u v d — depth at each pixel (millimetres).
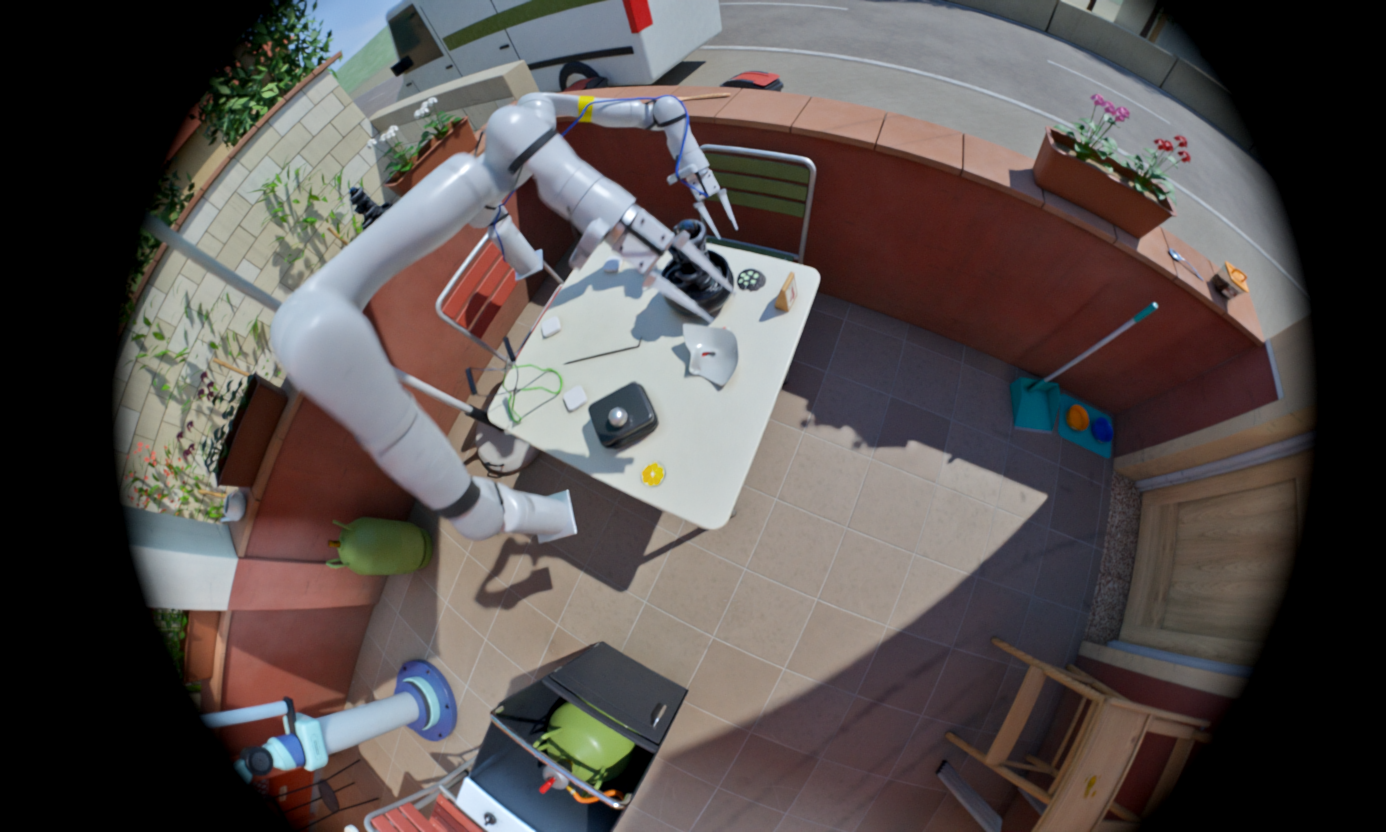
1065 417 1398
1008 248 1032
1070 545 1194
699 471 832
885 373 1625
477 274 1158
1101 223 743
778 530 1448
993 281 1196
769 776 1064
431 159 1178
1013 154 884
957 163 880
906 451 1484
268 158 1330
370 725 877
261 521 863
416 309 1408
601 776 688
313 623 1115
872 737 1072
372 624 1470
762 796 1029
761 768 1083
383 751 1160
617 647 1346
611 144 1413
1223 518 663
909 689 1125
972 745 968
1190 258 652
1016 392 1443
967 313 1426
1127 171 641
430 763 1145
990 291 1247
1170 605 776
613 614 1400
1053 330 1206
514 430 938
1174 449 897
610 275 1089
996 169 859
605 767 729
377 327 1246
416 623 1456
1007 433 1432
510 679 1322
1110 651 844
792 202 1204
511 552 1551
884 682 1155
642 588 1429
